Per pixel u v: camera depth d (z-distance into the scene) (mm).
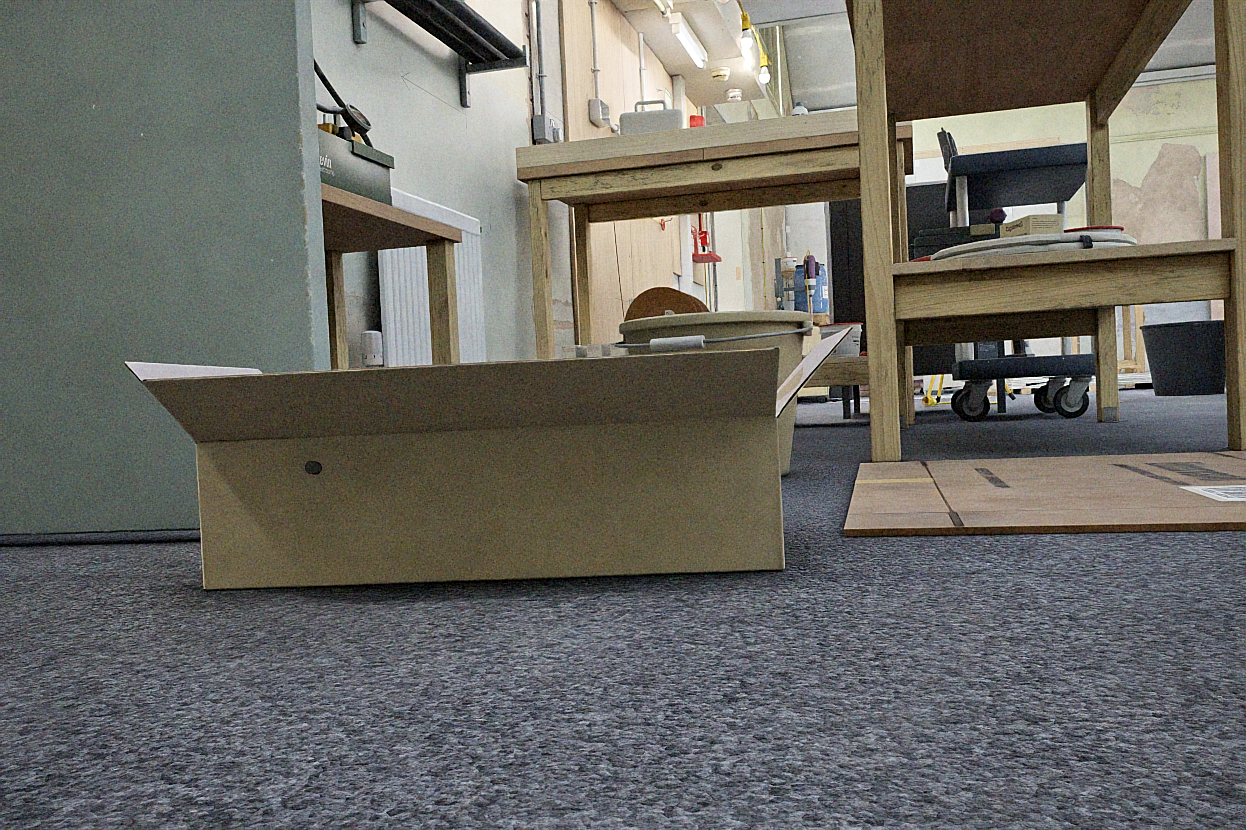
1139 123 11553
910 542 843
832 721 400
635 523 744
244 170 1054
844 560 771
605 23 4726
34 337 1097
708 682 462
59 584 836
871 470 1493
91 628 651
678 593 673
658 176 3450
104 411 1087
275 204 1050
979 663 472
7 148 1094
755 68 6184
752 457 737
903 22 2194
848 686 446
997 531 863
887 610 593
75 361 1090
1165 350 5480
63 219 1087
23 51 1088
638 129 3705
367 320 2613
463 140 3218
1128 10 2187
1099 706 403
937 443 2206
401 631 599
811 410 6227
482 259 3323
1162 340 5482
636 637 556
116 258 1079
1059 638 510
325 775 367
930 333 2945
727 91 6368
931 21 2196
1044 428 2637
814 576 711
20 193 1094
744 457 737
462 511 753
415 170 2898
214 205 1060
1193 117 11413
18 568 943
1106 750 355
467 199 3230
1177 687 422
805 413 5527
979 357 3754
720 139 3373
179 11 1059
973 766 346
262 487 764
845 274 4164
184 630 631
